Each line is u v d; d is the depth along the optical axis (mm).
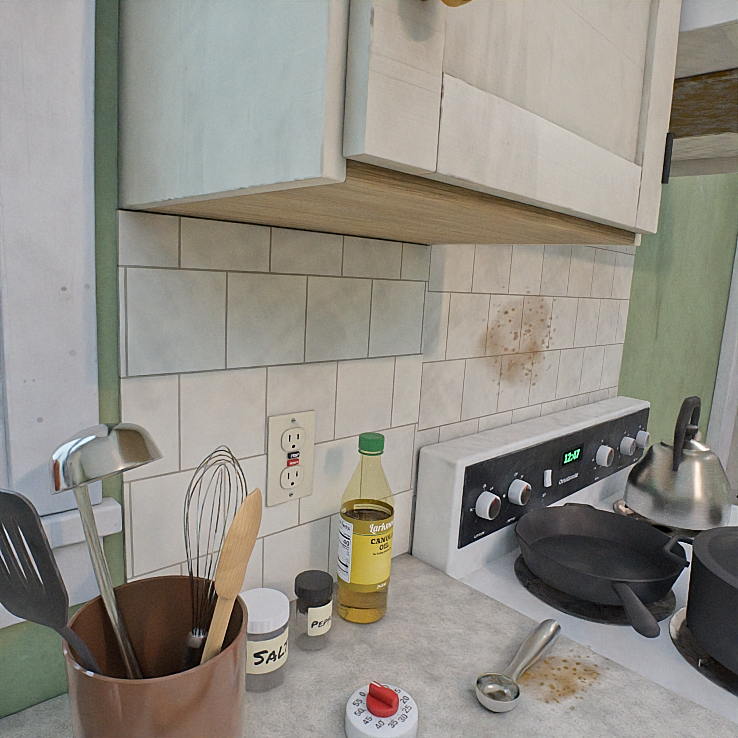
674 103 839
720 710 599
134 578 578
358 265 723
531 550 821
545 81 400
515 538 964
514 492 901
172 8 404
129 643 447
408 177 338
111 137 499
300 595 629
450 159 330
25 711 518
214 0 359
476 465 833
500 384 1006
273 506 691
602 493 1206
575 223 489
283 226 630
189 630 490
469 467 821
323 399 719
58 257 468
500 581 858
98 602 443
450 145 328
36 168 445
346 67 291
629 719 557
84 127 464
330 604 642
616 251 1254
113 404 541
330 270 692
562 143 414
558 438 1005
